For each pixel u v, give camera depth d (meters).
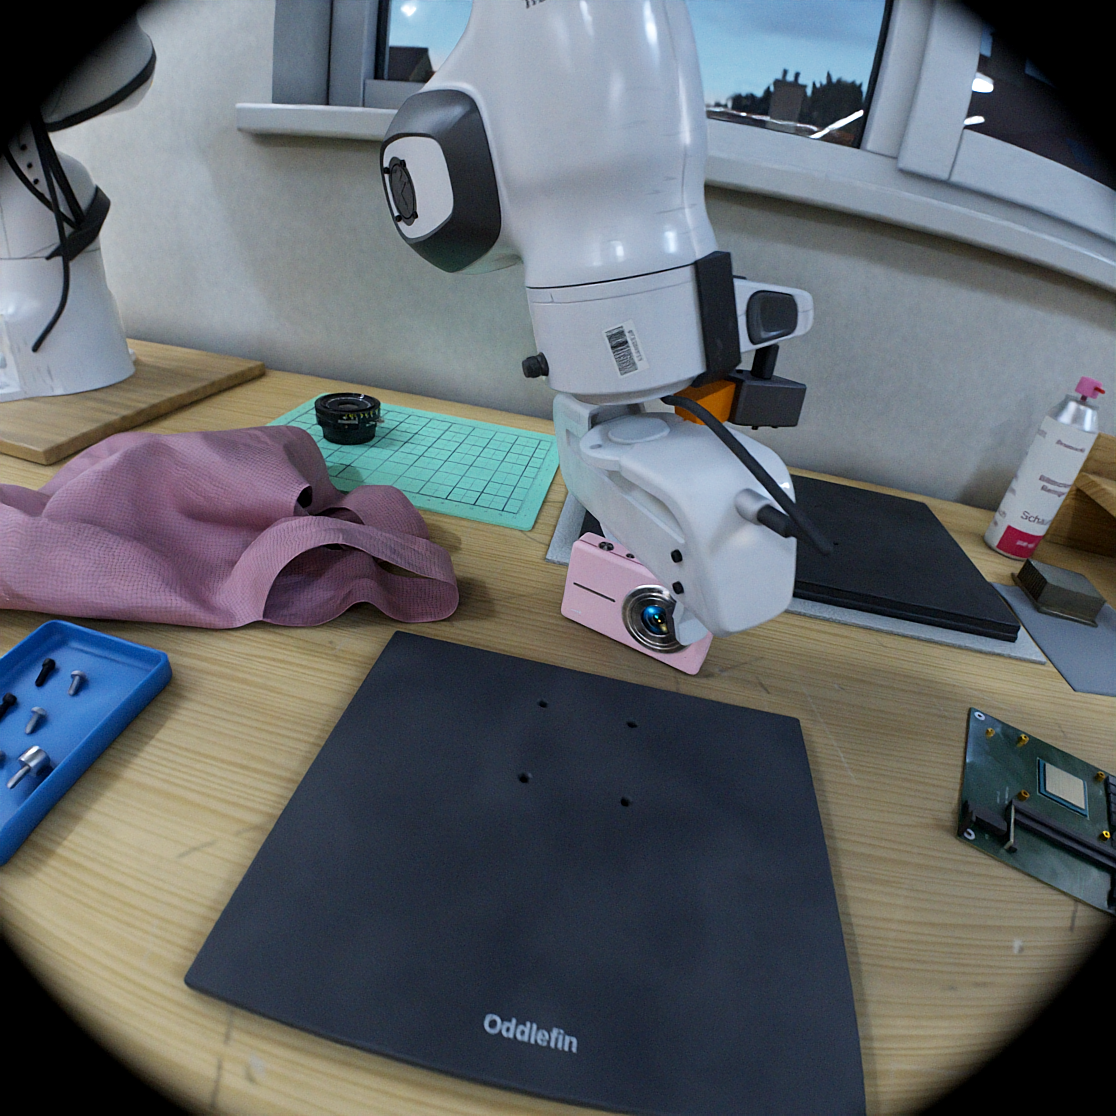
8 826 0.198
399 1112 0.161
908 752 0.326
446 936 0.205
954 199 0.636
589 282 0.230
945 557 0.507
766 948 0.214
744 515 0.224
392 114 0.561
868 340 0.626
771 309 0.263
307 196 0.647
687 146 0.211
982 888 0.253
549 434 0.680
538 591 0.413
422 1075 0.172
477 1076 0.168
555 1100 0.167
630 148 0.203
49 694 0.270
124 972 0.179
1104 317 0.559
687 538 0.233
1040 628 0.461
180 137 0.629
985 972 0.216
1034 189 0.593
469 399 0.740
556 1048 0.178
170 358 0.697
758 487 0.230
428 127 0.236
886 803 0.293
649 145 0.204
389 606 0.366
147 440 0.369
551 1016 0.186
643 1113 0.163
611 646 0.374
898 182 0.641
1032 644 0.433
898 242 0.572
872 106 0.622
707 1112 0.164
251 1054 0.167
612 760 0.285
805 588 0.442
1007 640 0.433
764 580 0.241
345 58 0.668
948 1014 0.201
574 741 0.292
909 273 0.584
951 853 0.269
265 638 0.336
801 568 0.453
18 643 0.278
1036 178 0.586
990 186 0.603
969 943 0.228
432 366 0.726
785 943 0.217
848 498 0.590
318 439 0.575
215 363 0.698
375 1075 0.170
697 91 0.209
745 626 0.247
